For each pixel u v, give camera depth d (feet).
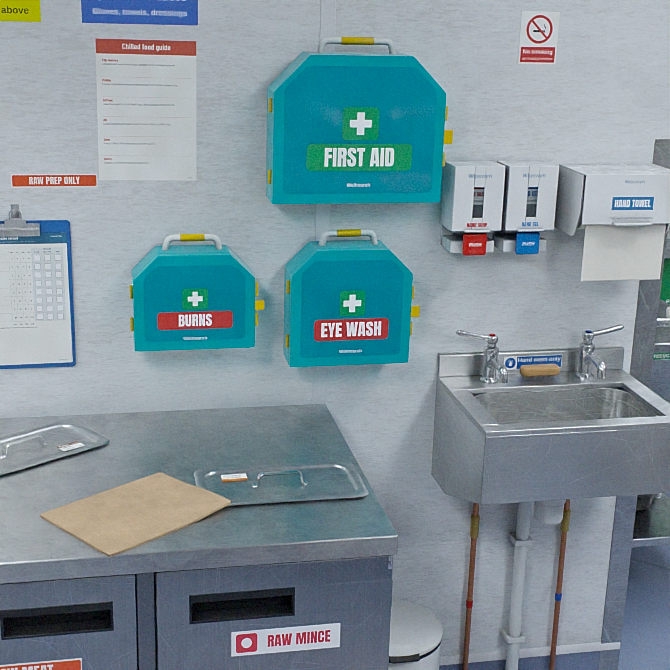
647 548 12.911
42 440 7.815
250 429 8.249
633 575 12.301
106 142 8.025
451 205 8.378
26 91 7.823
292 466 7.581
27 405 8.469
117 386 8.564
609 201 8.346
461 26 8.289
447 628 9.778
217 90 8.076
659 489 8.349
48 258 8.151
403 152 8.073
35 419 8.327
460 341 9.018
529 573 9.781
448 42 8.305
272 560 6.595
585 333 8.998
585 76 8.587
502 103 8.519
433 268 8.793
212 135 8.161
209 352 8.630
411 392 9.062
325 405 8.767
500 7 8.306
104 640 6.574
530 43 8.422
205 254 8.038
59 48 7.785
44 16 7.706
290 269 8.317
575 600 9.957
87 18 7.758
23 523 6.730
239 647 6.763
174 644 6.672
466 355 9.017
